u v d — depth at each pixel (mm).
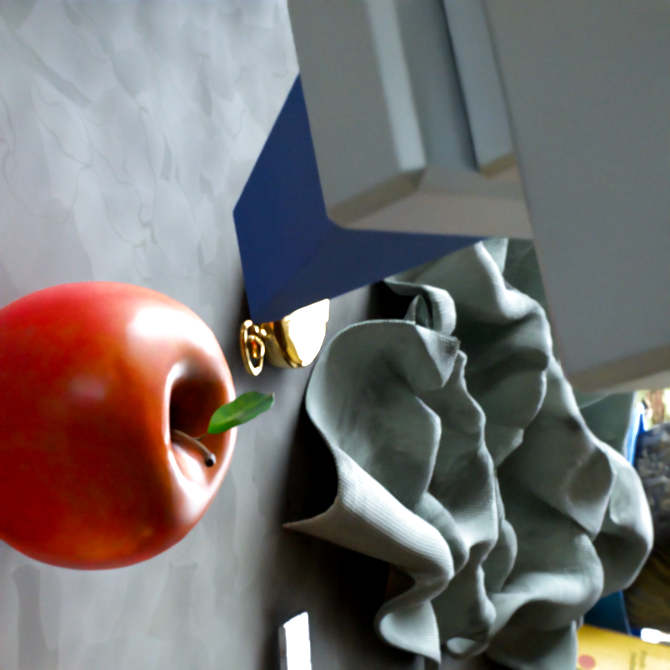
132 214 347
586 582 667
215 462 270
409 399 516
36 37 306
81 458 241
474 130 105
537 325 593
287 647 425
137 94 349
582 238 95
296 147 130
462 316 588
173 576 367
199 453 268
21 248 300
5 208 295
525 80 99
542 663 707
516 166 104
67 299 257
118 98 340
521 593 634
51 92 312
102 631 333
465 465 564
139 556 257
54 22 313
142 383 245
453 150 105
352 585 498
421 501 541
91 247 328
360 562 507
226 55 398
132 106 347
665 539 2024
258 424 420
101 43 332
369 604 516
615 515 747
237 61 406
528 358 599
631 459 2151
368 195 106
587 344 95
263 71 423
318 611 467
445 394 549
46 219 310
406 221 112
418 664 574
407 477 523
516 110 99
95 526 247
